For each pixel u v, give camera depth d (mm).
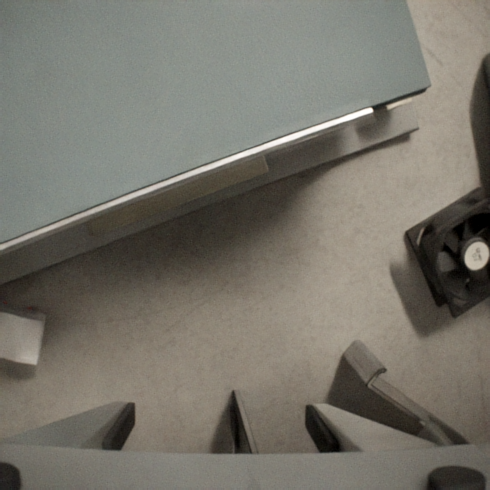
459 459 56
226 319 318
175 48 194
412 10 292
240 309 318
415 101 305
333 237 317
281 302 321
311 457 59
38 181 197
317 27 200
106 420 107
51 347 305
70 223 203
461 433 371
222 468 55
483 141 318
